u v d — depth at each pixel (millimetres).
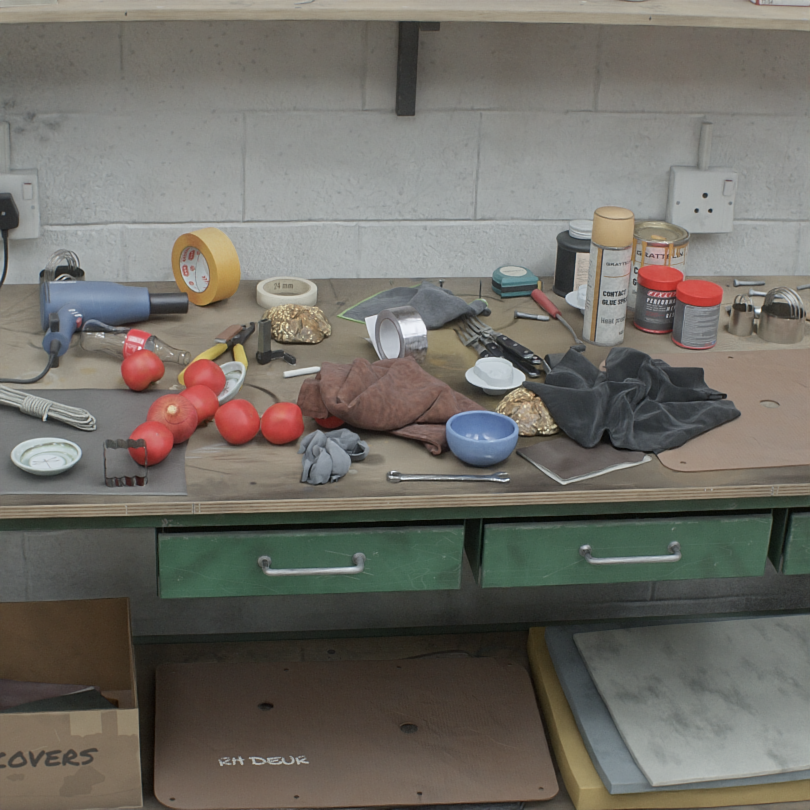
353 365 2575
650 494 2481
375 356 2841
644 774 2891
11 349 2805
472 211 3130
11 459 2466
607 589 3517
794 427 2669
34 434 2539
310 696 3124
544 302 3037
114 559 3331
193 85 2959
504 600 3493
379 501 2424
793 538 2591
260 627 3442
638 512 2533
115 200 3027
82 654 3130
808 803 2968
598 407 2612
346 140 3039
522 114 3063
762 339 2978
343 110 3018
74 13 2617
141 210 3042
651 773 2882
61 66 2911
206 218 3065
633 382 2652
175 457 2496
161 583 2473
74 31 2888
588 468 2505
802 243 3248
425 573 2526
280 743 3004
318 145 3036
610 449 2567
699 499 2538
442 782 2935
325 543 2482
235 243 3092
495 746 3025
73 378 2718
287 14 2666
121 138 2980
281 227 3092
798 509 2791
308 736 3025
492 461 2493
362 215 3103
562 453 2548
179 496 2398
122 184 3016
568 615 3530
